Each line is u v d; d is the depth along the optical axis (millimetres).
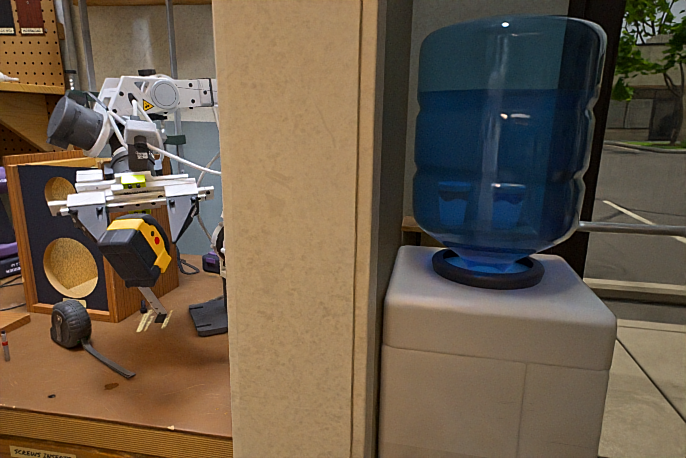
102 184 630
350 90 401
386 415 752
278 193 436
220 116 438
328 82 403
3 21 1253
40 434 634
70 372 713
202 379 696
